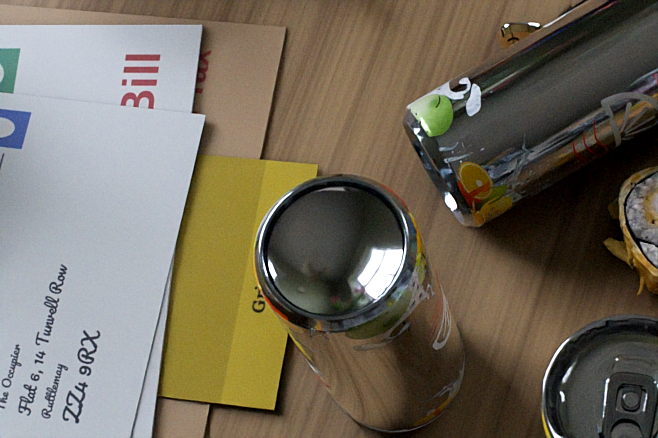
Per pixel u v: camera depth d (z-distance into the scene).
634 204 0.675
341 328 0.563
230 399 0.697
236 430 0.695
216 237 0.722
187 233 0.725
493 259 0.700
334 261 0.578
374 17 0.747
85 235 0.730
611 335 0.547
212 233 0.723
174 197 0.729
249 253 0.717
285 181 0.725
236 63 0.749
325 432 0.688
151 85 0.750
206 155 0.736
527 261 0.698
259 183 0.727
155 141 0.739
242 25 0.755
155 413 0.702
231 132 0.738
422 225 0.711
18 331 0.721
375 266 0.572
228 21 0.758
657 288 0.677
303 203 0.581
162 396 0.703
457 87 0.676
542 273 0.695
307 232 0.581
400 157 0.723
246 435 0.694
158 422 0.700
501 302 0.694
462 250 0.704
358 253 0.577
